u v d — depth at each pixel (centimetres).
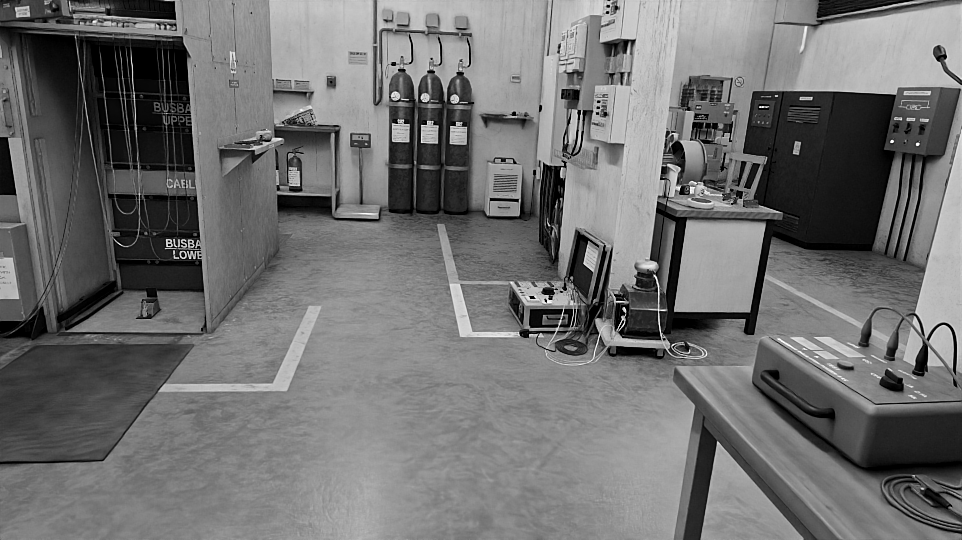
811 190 600.8
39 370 282.7
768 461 93.9
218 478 213.5
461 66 662.1
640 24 320.8
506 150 710.9
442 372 303.0
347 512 199.7
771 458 94.7
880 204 607.6
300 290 413.4
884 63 609.4
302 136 682.9
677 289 361.9
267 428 246.0
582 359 326.5
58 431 235.4
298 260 484.0
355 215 638.0
